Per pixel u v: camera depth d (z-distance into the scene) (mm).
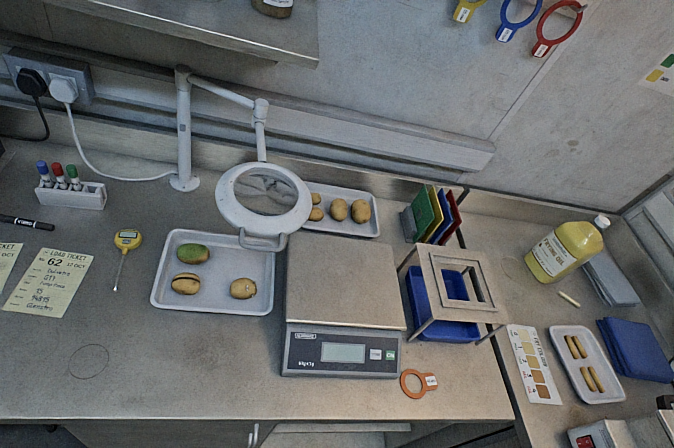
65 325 741
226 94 805
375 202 1185
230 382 765
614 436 804
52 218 869
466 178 1248
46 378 679
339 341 821
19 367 677
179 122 886
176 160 1070
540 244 1206
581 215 1391
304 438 1424
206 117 963
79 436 869
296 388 796
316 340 807
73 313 758
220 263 922
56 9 781
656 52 941
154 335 778
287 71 918
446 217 1106
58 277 791
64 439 1323
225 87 909
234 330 834
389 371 840
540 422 914
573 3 813
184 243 927
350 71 928
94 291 797
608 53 935
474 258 990
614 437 802
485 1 796
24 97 927
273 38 634
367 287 894
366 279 907
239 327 841
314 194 1122
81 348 724
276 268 964
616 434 808
